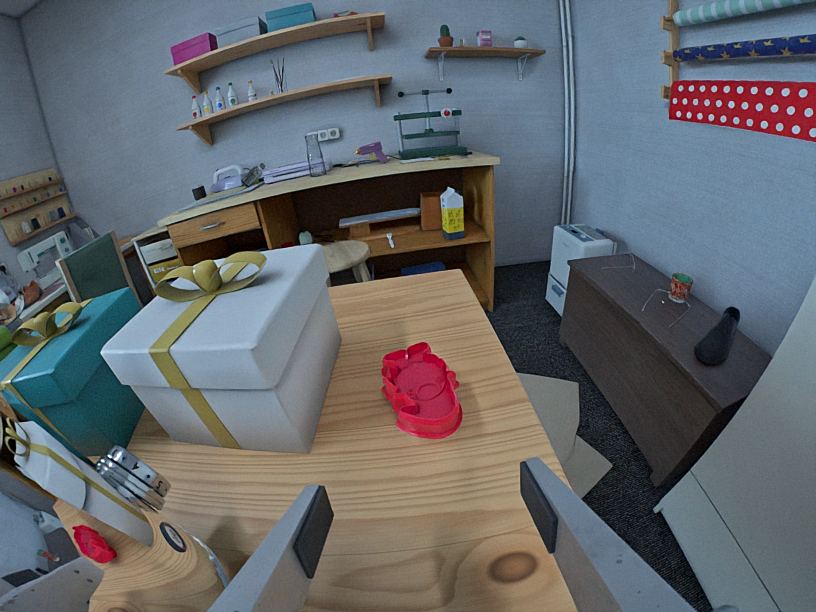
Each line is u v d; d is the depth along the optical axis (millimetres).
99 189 1615
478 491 163
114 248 1291
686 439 665
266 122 1639
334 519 155
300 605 63
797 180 502
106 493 69
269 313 165
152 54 1244
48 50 977
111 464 98
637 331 896
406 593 117
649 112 1069
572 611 96
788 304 605
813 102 343
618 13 976
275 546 68
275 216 1574
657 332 813
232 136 1647
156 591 59
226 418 179
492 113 1749
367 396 240
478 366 255
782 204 575
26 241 1212
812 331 283
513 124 1792
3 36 725
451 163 1334
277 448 195
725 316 666
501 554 129
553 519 69
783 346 344
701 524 504
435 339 292
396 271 2246
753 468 388
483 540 137
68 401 147
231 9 1215
